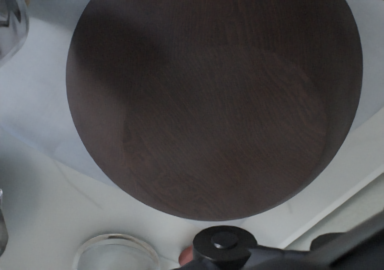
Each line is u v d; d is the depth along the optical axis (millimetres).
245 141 178
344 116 186
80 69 184
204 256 62
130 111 167
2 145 236
